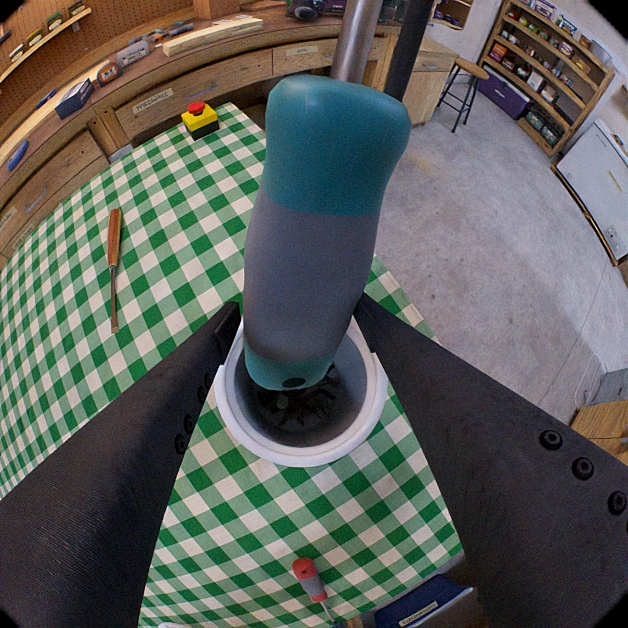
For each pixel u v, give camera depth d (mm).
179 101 632
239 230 482
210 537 343
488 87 1837
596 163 1149
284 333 79
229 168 521
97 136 552
